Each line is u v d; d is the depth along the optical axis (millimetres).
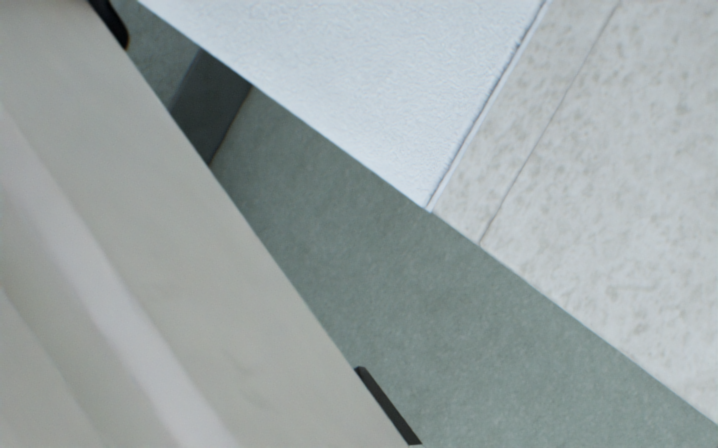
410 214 2072
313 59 735
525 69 646
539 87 638
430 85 678
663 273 577
